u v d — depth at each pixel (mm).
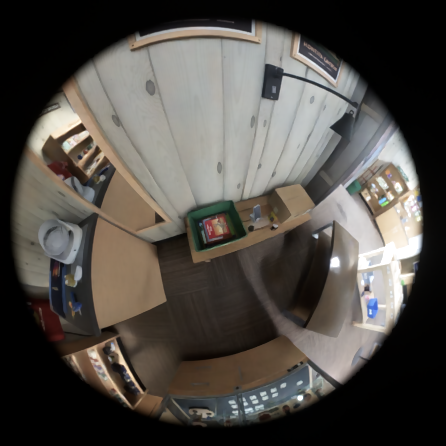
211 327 834
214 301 967
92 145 186
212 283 1054
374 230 1002
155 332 776
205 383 259
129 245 755
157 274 1036
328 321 397
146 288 759
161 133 304
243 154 514
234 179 682
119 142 252
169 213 796
